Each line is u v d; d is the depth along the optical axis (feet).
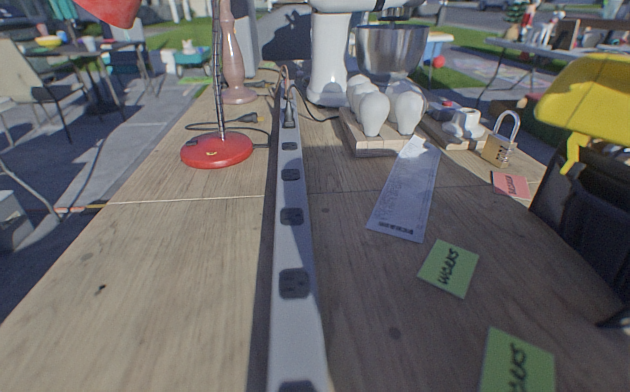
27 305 0.996
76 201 6.488
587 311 0.933
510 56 19.949
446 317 0.926
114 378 0.796
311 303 0.852
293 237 1.088
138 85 15.411
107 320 0.942
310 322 0.802
